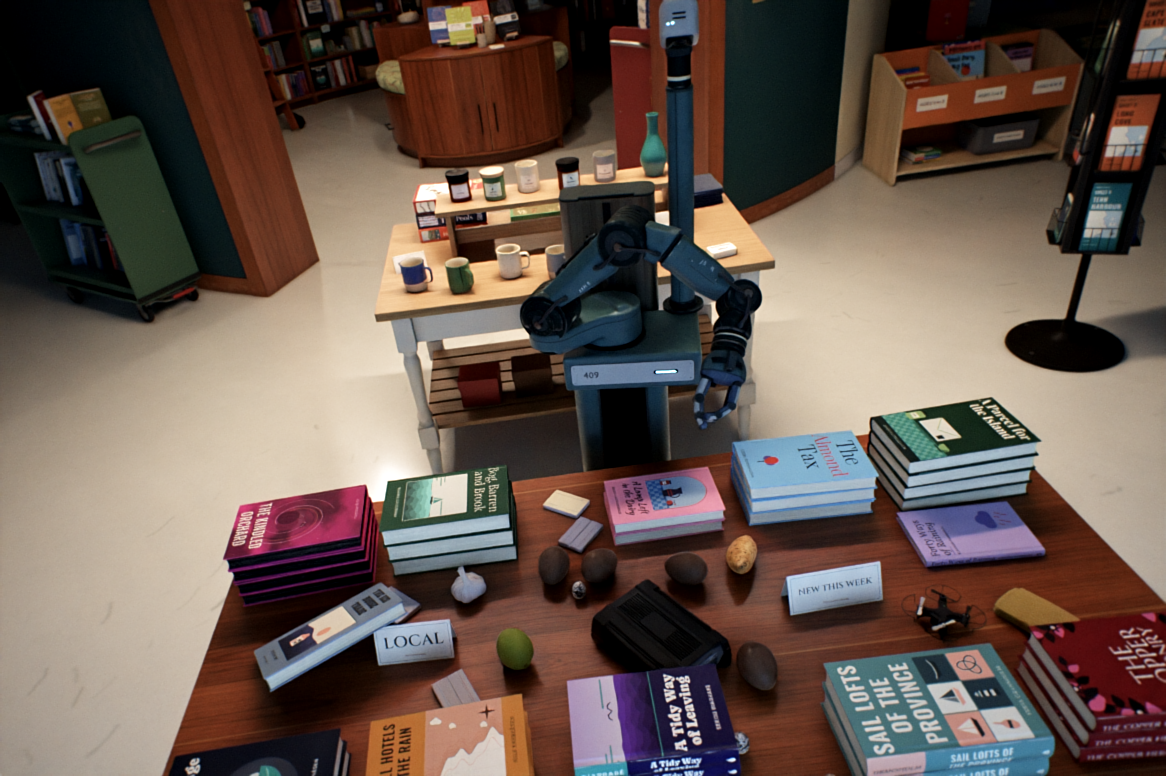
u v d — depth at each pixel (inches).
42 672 100.71
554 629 57.65
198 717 54.98
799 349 144.10
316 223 224.29
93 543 119.87
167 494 127.82
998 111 195.12
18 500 130.65
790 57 180.58
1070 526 61.15
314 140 296.67
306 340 166.74
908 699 46.67
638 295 72.21
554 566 59.97
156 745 90.22
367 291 184.00
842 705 46.73
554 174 239.52
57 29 171.58
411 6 280.94
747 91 176.90
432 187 125.48
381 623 55.42
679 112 62.97
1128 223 120.14
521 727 46.11
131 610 107.69
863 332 146.59
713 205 124.33
